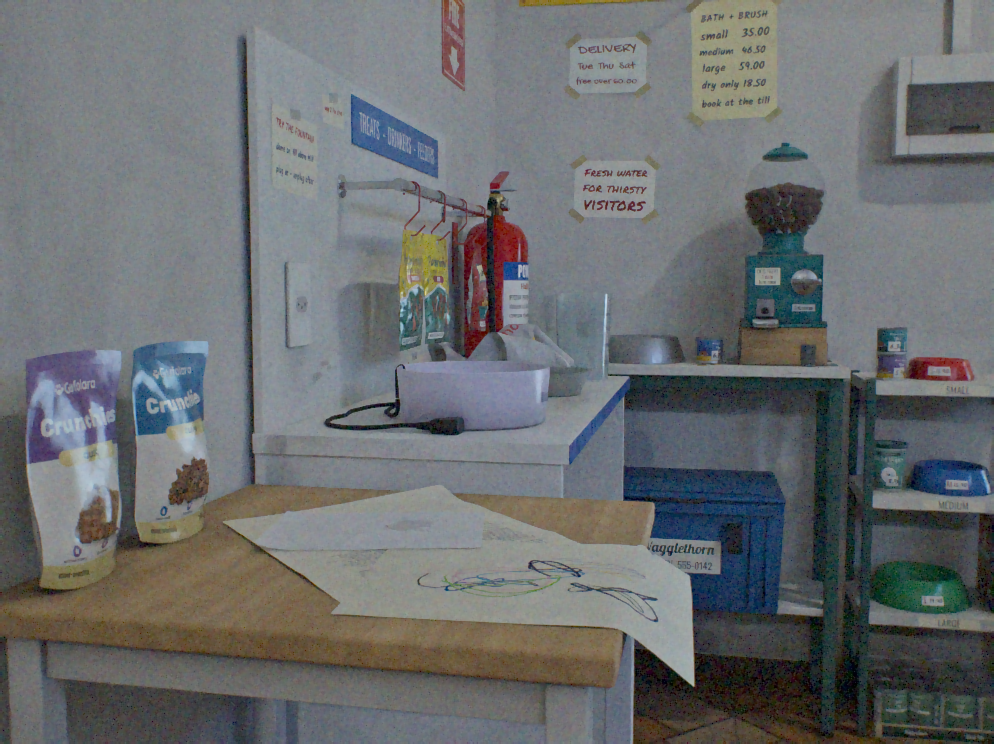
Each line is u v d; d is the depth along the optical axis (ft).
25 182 2.750
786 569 8.491
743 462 8.499
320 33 4.803
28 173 2.761
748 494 7.410
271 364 4.155
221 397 3.882
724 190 8.358
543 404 4.325
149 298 3.370
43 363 2.539
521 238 7.179
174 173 3.514
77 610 2.449
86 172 3.018
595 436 6.710
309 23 4.670
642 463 8.685
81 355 2.712
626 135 8.496
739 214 8.347
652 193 8.483
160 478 3.046
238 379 4.020
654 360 7.781
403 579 2.683
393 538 3.094
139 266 3.307
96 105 3.062
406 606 2.465
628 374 7.640
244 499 3.733
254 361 4.068
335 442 3.998
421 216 6.285
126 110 3.219
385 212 5.585
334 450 4.002
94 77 3.049
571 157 8.610
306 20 4.635
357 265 5.153
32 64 2.770
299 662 2.388
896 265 8.113
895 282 8.125
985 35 7.840
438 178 6.664
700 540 7.420
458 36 7.383
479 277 6.365
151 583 2.672
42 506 2.541
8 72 2.676
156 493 3.043
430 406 4.164
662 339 7.846
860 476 8.152
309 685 2.387
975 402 8.065
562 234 8.679
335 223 4.840
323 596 2.558
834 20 8.069
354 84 5.066
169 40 3.467
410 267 5.039
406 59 6.162
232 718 4.018
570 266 8.686
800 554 8.456
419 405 4.201
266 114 4.069
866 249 8.153
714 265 8.423
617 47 8.451
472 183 7.930
